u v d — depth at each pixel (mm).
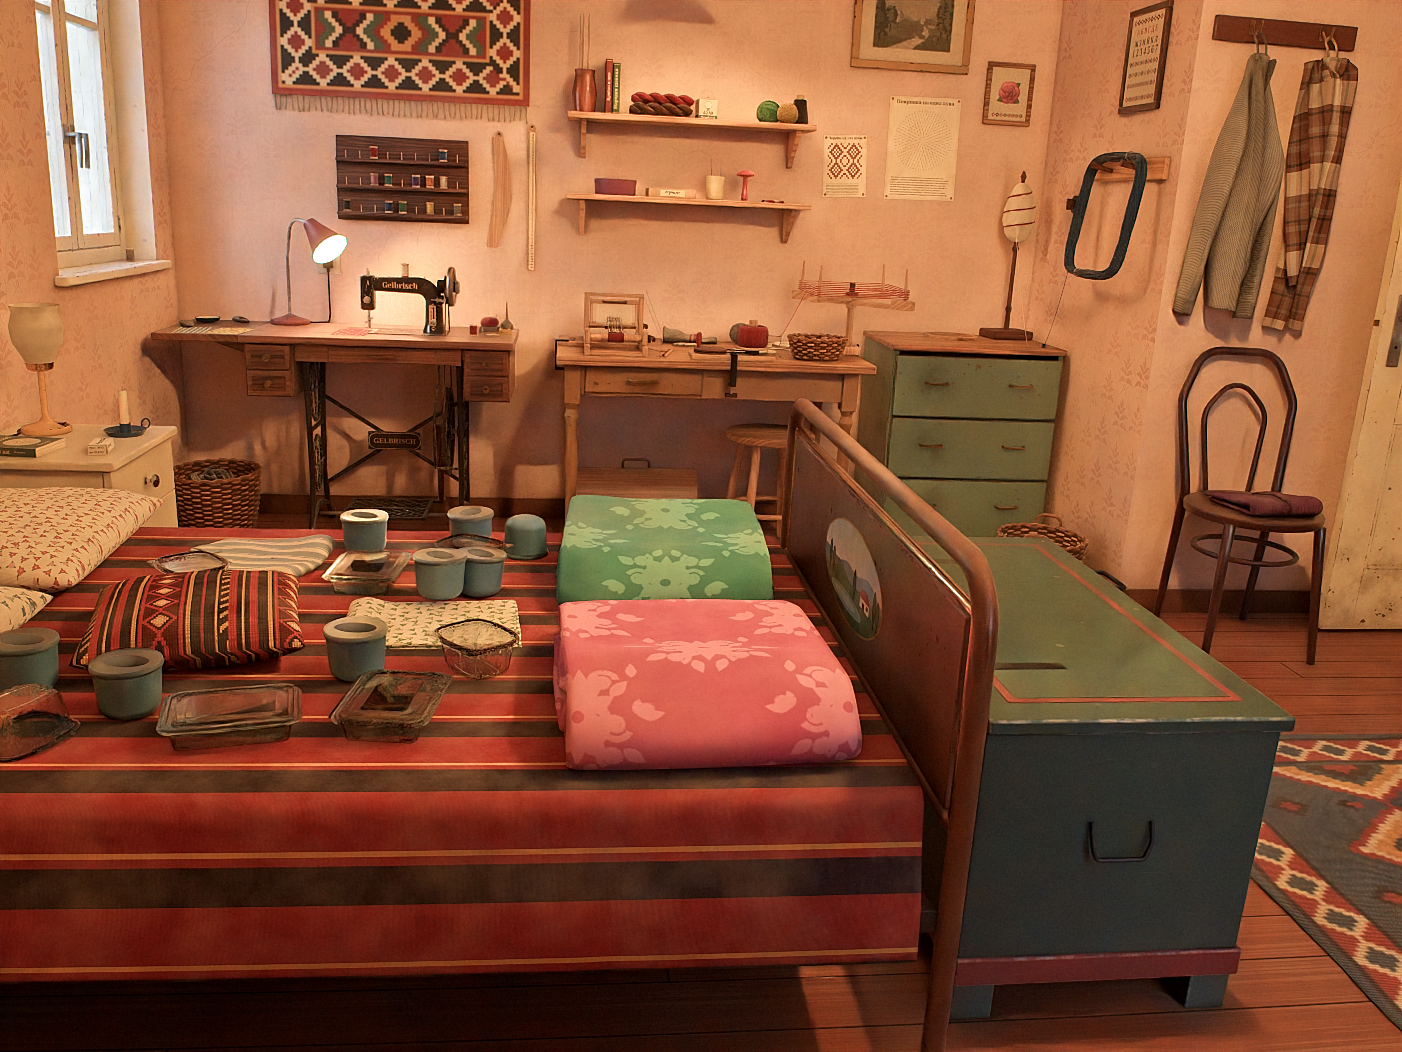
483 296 4347
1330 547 3666
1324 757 2811
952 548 1529
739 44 4199
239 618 1798
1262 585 3862
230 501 4016
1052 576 2368
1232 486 3748
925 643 1671
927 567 1662
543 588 2268
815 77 4260
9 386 2953
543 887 1491
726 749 1544
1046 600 2216
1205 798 1771
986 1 4251
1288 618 3834
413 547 2486
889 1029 1809
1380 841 2427
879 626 1917
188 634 1752
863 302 4127
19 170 2977
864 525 2028
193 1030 1726
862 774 1580
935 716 1620
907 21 4229
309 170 4155
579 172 4261
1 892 1411
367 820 1460
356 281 4280
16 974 1425
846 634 2146
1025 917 1795
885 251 4468
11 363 2961
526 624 2073
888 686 1860
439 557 2174
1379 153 3494
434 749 1592
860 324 4536
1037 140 4413
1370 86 3433
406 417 4441
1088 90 4064
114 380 3646
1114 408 3845
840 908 1539
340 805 1459
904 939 1556
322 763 1535
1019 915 1793
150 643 1731
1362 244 3568
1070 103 4213
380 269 4278
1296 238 3409
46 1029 1708
